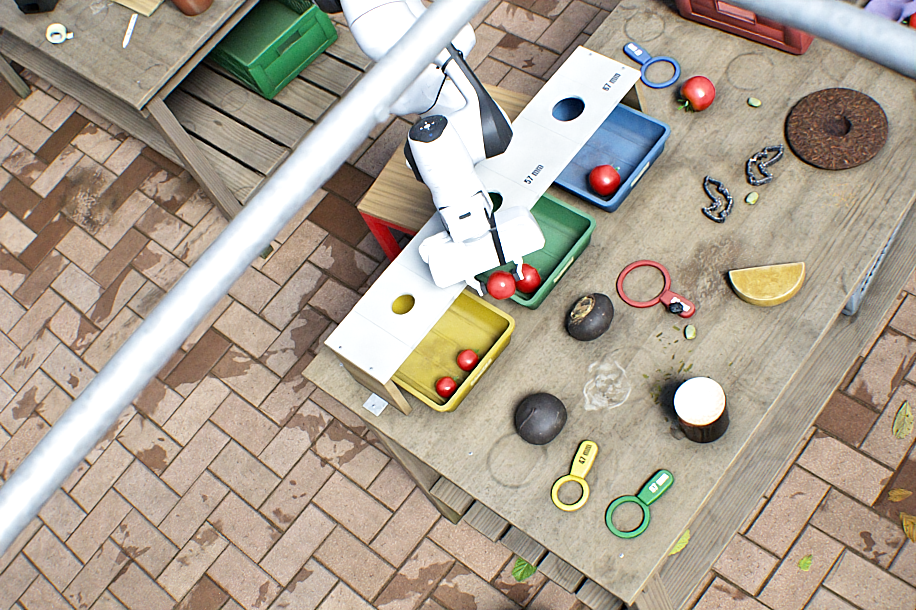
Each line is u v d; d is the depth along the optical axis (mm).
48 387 3580
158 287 3645
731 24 2381
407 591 2889
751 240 2149
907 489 2631
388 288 2153
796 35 2270
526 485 2040
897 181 2115
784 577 2622
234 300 3528
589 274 2218
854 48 780
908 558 2549
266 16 3743
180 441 3324
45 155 4141
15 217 4027
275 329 3423
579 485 2010
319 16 3488
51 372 3605
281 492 3140
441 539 2934
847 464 2709
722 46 2400
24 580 3243
